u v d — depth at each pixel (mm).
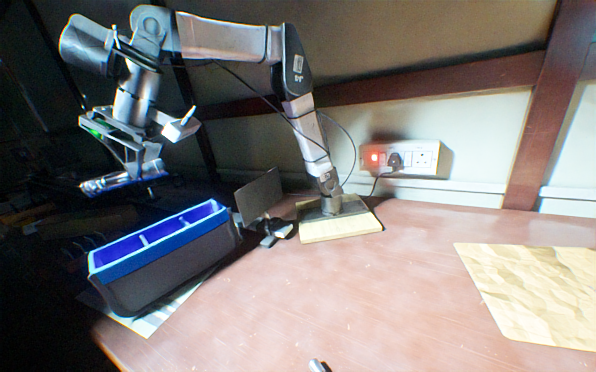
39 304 1745
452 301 379
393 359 315
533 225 515
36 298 1813
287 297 436
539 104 480
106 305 486
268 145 930
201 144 1104
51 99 1845
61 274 616
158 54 347
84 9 1125
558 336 309
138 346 390
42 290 1893
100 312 472
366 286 432
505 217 555
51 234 806
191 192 1053
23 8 1416
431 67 561
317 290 441
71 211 1061
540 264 418
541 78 463
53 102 1852
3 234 931
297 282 466
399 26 556
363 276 455
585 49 420
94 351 1317
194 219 577
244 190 535
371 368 309
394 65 596
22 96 2090
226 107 922
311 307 409
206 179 1260
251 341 368
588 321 321
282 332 374
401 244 523
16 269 2251
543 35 452
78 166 2269
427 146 595
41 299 1793
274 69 497
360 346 337
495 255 452
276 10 681
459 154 613
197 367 344
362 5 573
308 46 681
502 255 449
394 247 518
